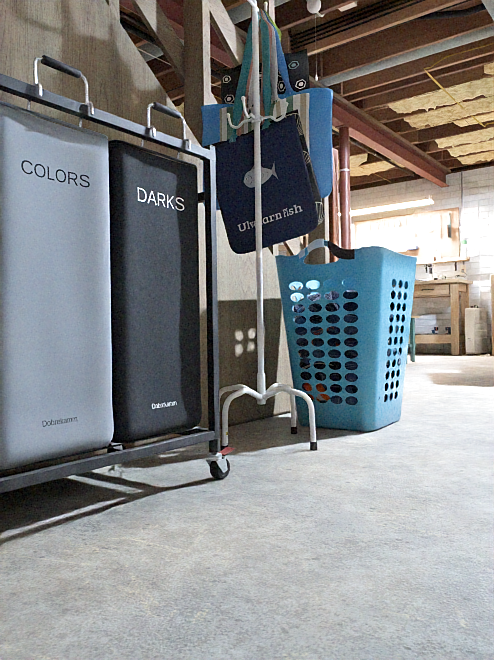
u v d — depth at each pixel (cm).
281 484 126.0
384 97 500.5
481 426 194.4
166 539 93.9
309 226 167.5
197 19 194.4
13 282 93.1
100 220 107.2
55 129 100.3
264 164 172.7
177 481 130.0
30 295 95.8
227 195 176.9
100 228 107.2
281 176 170.7
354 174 720.6
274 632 64.6
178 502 114.1
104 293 107.8
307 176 167.7
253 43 171.0
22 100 138.0
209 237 129.2
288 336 199.1
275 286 224.0
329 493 118.6
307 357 194.9
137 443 166.0
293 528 98.1
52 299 99.3
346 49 432.6
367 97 486.3
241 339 206.2
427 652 60.1
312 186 168.4
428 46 409.2
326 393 192.2
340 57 435.7
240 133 178.1
